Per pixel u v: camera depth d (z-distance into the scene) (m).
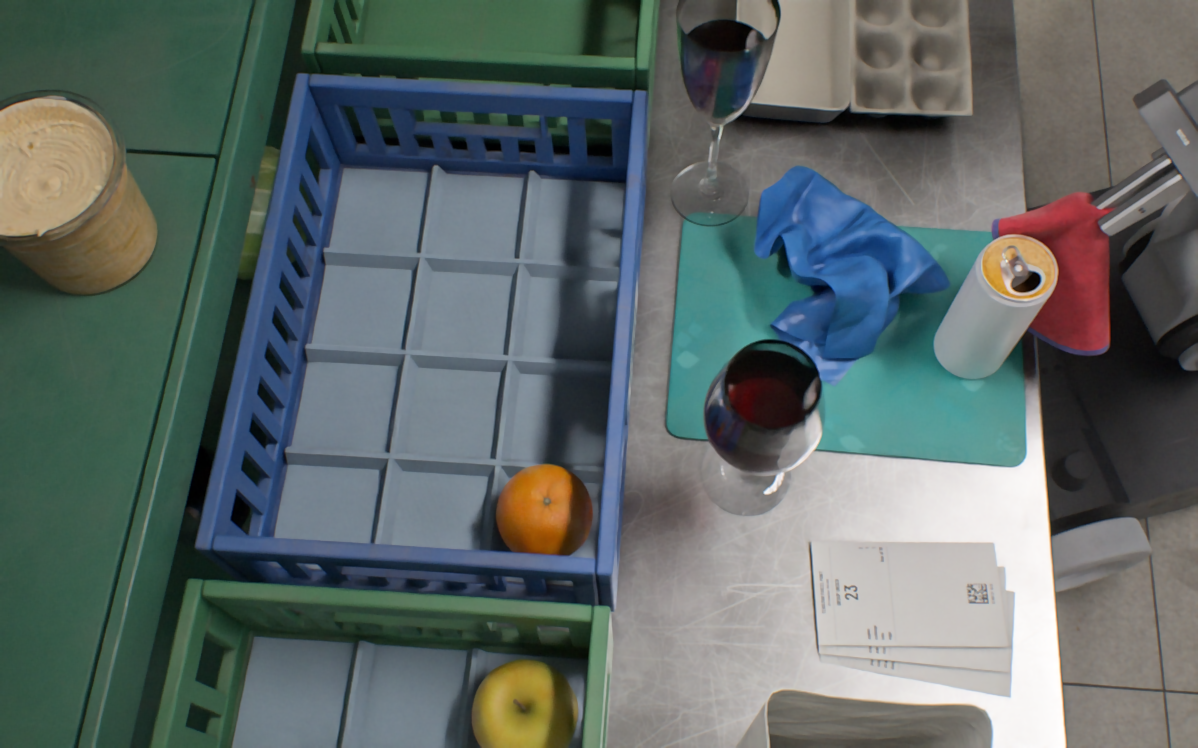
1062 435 1.598
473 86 0.983
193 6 0.983
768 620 0.930
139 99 0.948
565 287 1.035
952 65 1.105
